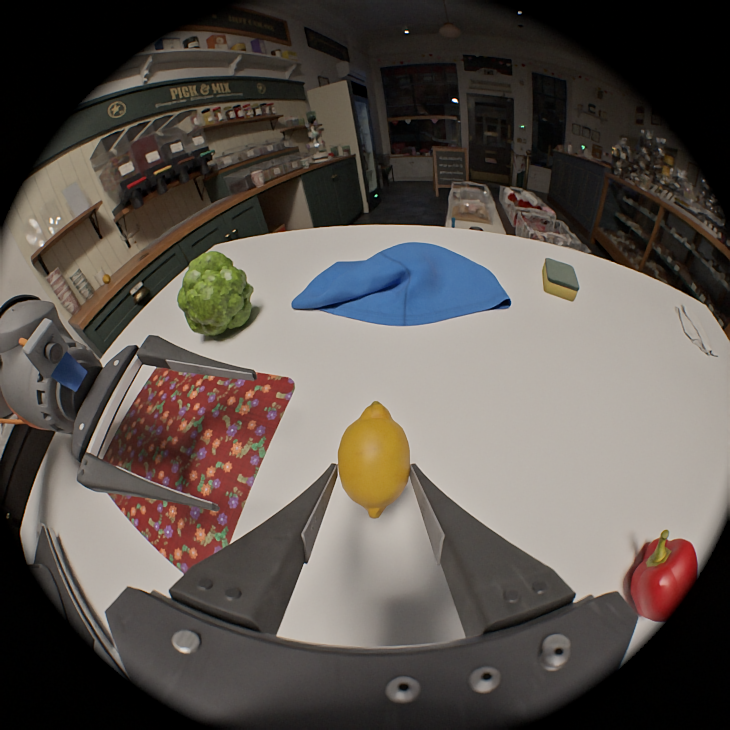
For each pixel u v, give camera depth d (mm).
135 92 404
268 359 352
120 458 267
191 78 644
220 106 1045
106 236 791
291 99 1644
